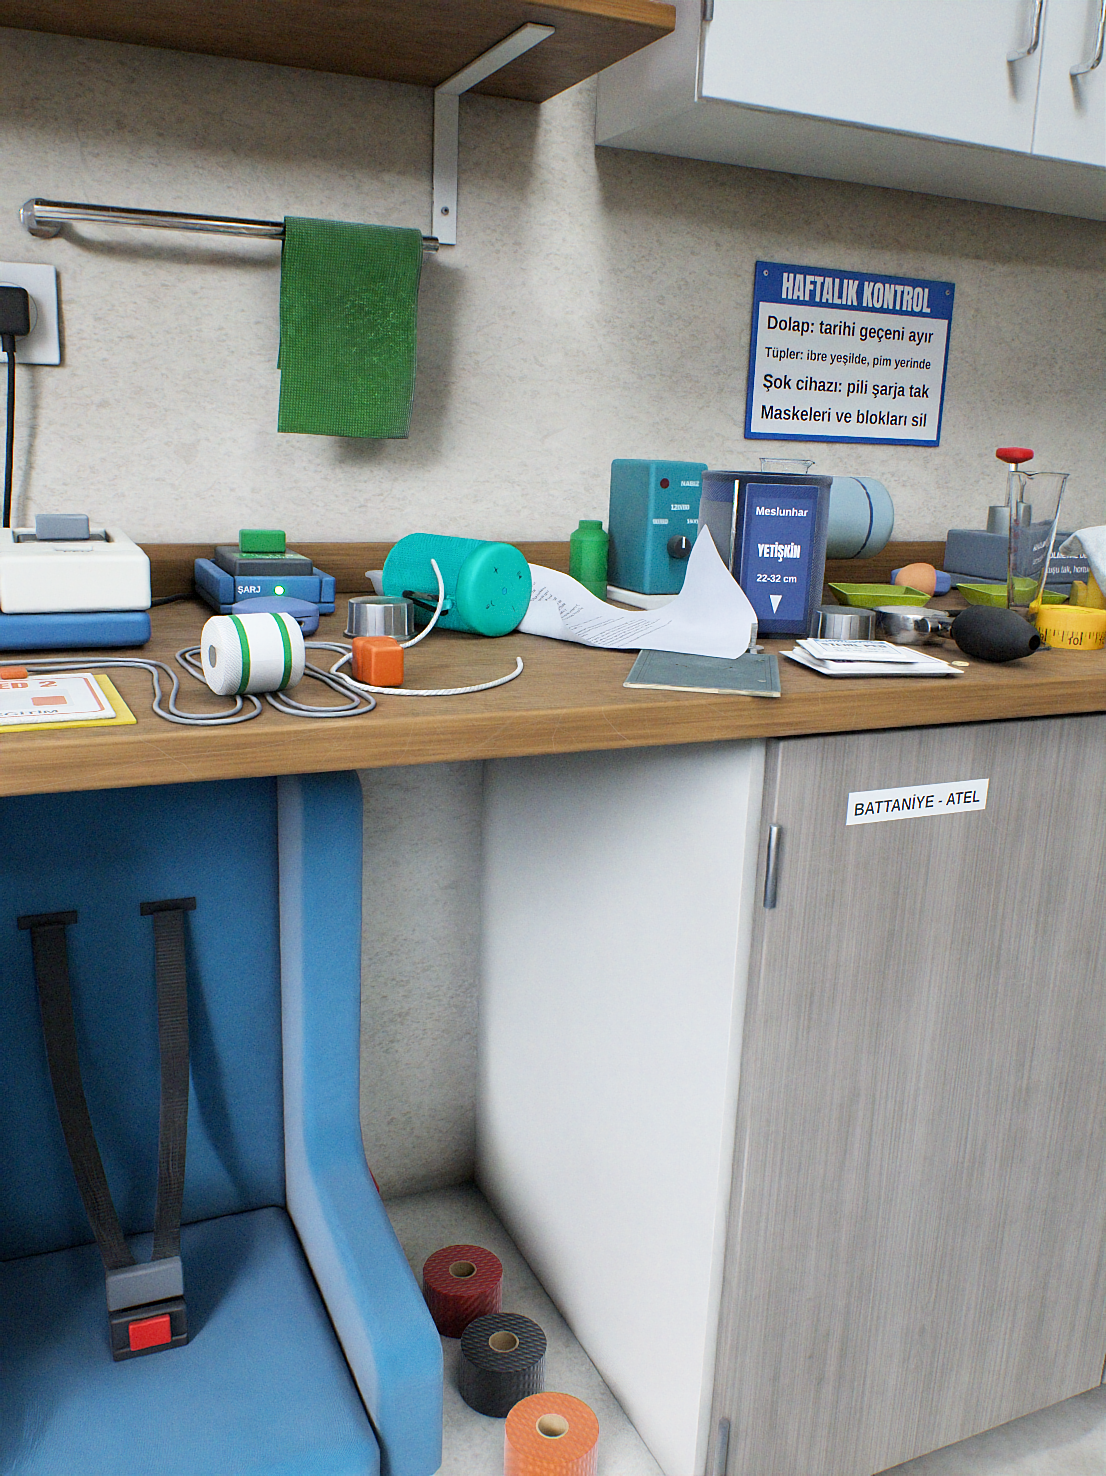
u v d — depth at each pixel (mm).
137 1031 1111
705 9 1037
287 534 1212
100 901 1071
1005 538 1377
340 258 1100
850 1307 1011
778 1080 919
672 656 928
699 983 948
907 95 1140
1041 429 1570
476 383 1255
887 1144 983
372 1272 998
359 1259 1009
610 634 1038
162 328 1122
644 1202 1059
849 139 1181
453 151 1186
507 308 1250
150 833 1075
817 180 1358
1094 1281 1142
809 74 1095
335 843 1044
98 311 1097
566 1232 1220
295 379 1109
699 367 1353
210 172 1108
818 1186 962
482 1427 1099
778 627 1042
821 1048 929
